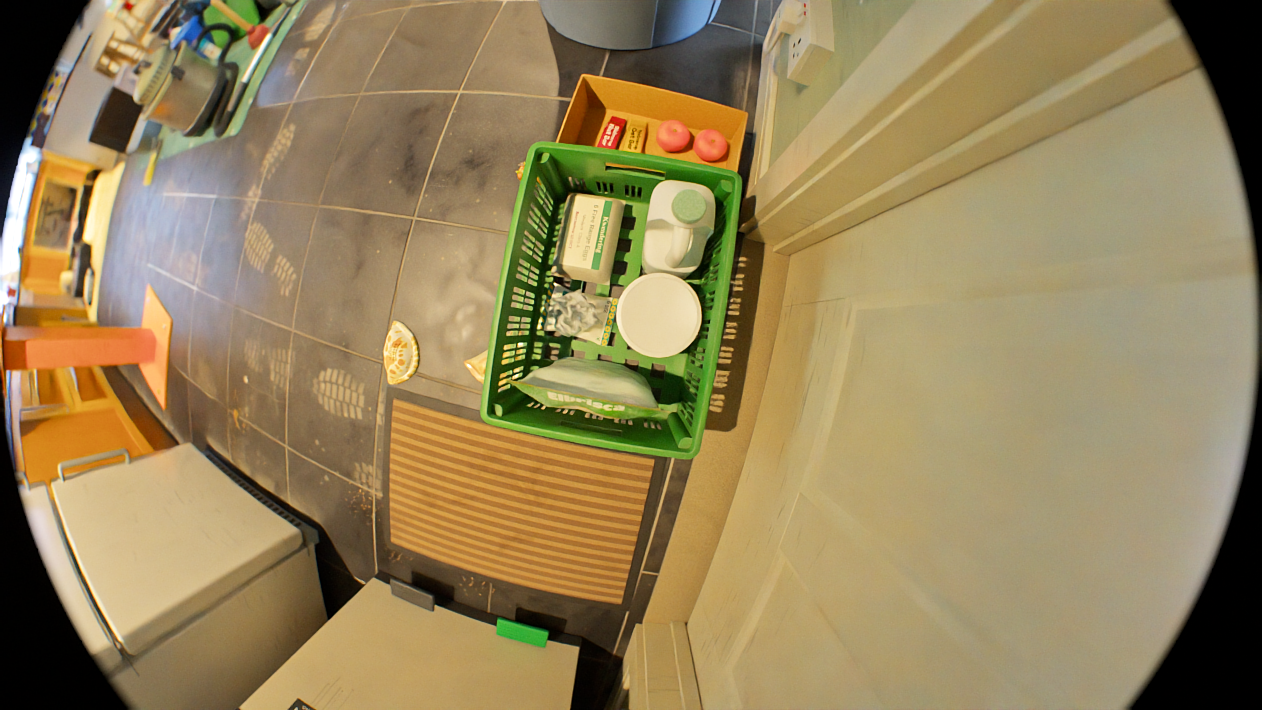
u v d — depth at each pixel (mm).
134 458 363
